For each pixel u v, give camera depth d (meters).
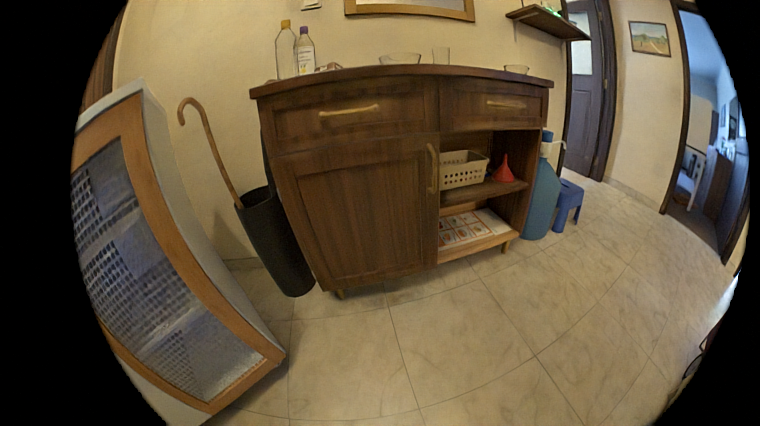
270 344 0.366
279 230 0.621
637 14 0.486
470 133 0.884
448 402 0.358
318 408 0.317
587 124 1.529
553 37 0.787
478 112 0.528
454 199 0.673
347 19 0.565
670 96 0.562
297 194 0.472
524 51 0.791
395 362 0.499
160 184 0.166
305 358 0.479
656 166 0.886
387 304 0.724
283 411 0.270
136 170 0.109
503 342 0.519
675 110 0.552
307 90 0.382
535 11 0.552
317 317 0.649
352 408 0.338
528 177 0.741
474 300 0.707
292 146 0.423
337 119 0.437
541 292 0.674
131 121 0.082
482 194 0.692
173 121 0.449
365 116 0.453
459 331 0.591
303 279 0.733
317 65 0.613
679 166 0.622
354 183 0.514
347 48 0.617
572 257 0.806
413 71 0.416
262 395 0.296
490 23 0.695
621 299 0.482
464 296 0.732
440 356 0.511
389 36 0.637
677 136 0.598
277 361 0.377
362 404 0.355
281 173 0.438
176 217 0.203
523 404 0.294
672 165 0.705
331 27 0.563
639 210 1.002
